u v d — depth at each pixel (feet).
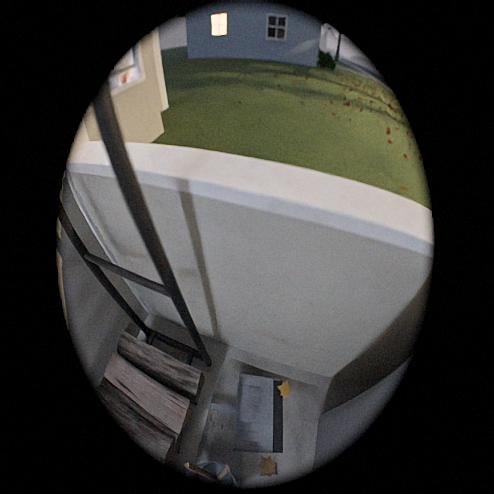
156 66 8.705
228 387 2.458
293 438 2.090
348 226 0.899
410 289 1.043
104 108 0.494
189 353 2.376
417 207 0.941
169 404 1.794
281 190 0.957
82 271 1.686
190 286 1.919
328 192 0.962
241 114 9.561
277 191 0.950
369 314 1.335
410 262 0.908
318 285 1.273
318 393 2.407
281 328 1.878
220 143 7.202
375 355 1.764
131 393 1.826
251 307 1.804
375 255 0.963
